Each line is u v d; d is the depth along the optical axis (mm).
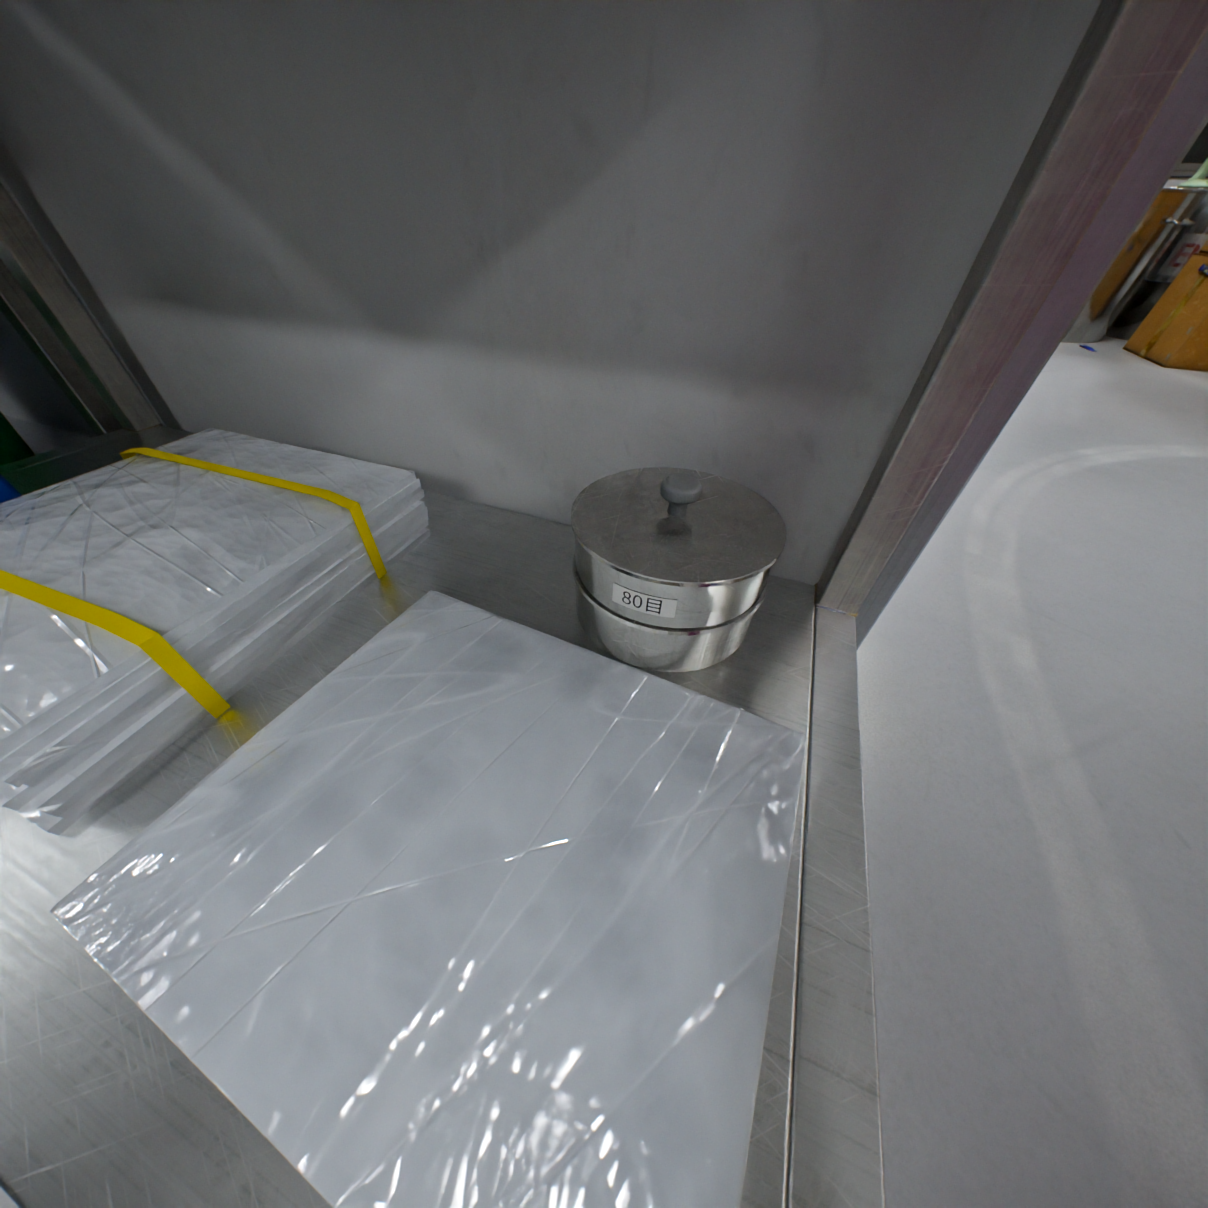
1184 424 1447
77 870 255
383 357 526
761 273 345
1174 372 1946
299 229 464
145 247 555
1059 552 874
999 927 411
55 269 595
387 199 413
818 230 318
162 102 434
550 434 507
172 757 307
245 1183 176
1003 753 544
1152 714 592
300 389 610
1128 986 381
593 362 437
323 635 395
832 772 311
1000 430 351
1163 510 1012
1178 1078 341
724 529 340
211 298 567
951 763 532
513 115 341
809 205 311
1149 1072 343
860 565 397
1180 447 1298
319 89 378
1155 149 246
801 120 288
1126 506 1022
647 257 366
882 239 308
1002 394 336
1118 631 710
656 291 379
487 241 404
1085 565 844
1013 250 246
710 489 389
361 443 633
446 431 561
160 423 742
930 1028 358
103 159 499
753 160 308
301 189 437
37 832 269
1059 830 477
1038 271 248
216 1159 180
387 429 597
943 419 307
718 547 323
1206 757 546
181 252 539
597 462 507
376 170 401
